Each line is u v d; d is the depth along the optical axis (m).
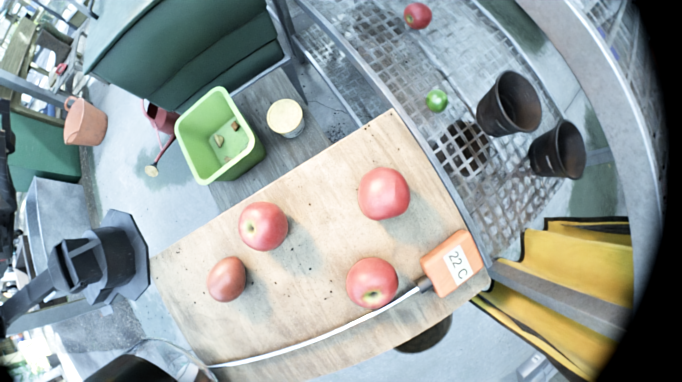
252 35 0.551
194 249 0.341
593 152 0.267
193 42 0.458
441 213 0.286
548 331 0.166
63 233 1.000
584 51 0.059
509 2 1.020
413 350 0.416
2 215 0.073
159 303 1.087
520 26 0.979
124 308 1.127
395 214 0.244
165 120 1.076
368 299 0.232
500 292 0.360
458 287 0.259
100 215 1.293
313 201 0.322
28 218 0.921
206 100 0.548
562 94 0.851
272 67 0.728
